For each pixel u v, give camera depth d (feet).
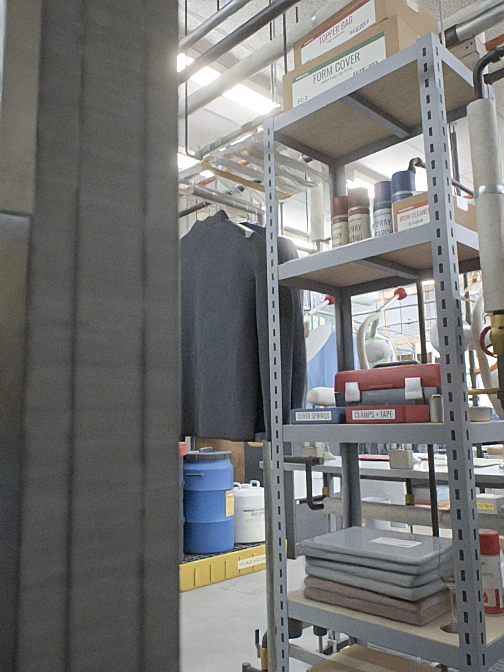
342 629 4.187
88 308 0.501
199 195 6.078
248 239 5.528
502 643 3.711
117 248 0.525
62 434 0.473
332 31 4.985
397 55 4.291
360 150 5.786
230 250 5.664
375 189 5.224
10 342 0.508
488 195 3.810
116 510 0.491
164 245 0.555
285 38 5.924
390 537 4.680
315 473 13.651
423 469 5.725
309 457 6.346
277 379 4.876
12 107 0.485
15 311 0.502
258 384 5.737
